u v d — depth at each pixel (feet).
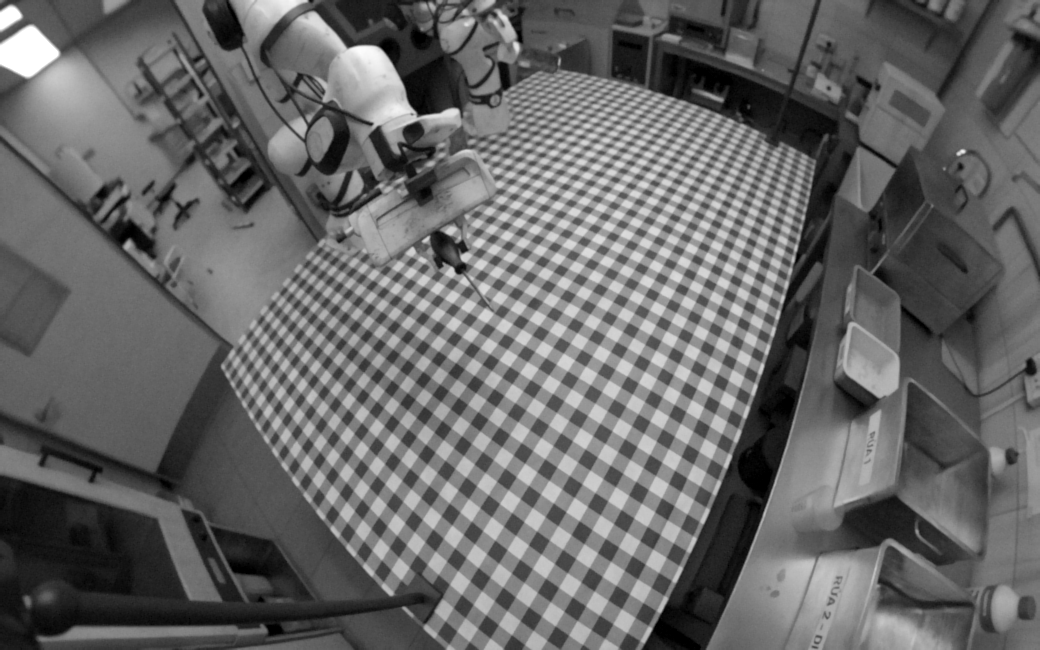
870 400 2.046
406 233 1.358
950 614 1.183
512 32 2.123
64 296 1.966
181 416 4.631
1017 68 1.414
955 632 1.086
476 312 2.493
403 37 4.403
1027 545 1.156
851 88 4.053
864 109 3.666
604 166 3.159
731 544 3.404
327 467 2.071
